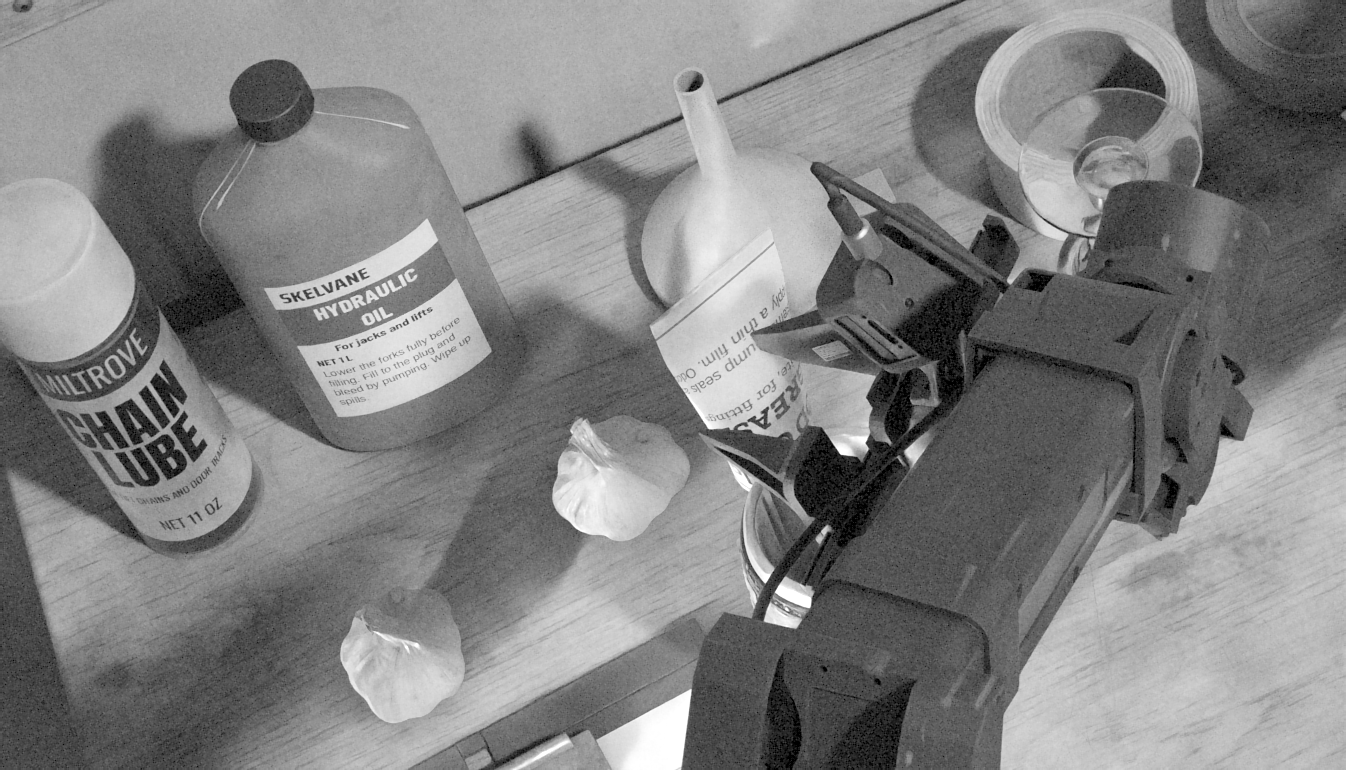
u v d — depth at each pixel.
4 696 1.833
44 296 1.323
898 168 1.543
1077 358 1.037
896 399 1.179
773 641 0.898
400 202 1.378
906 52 1.579
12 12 1.390
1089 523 1.014
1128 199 1.152
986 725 0.872
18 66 1.442
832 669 0.892
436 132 1.580
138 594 1.505
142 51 1.463
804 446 1.183
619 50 1.579
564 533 1.474
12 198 1.348
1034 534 0.957
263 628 1.480
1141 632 1.387
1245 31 1.515
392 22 1.507
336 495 1.511
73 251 1.328
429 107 1.564
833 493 1.186
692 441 1.486
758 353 1.370
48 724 1.871
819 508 1.184
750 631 0.902
